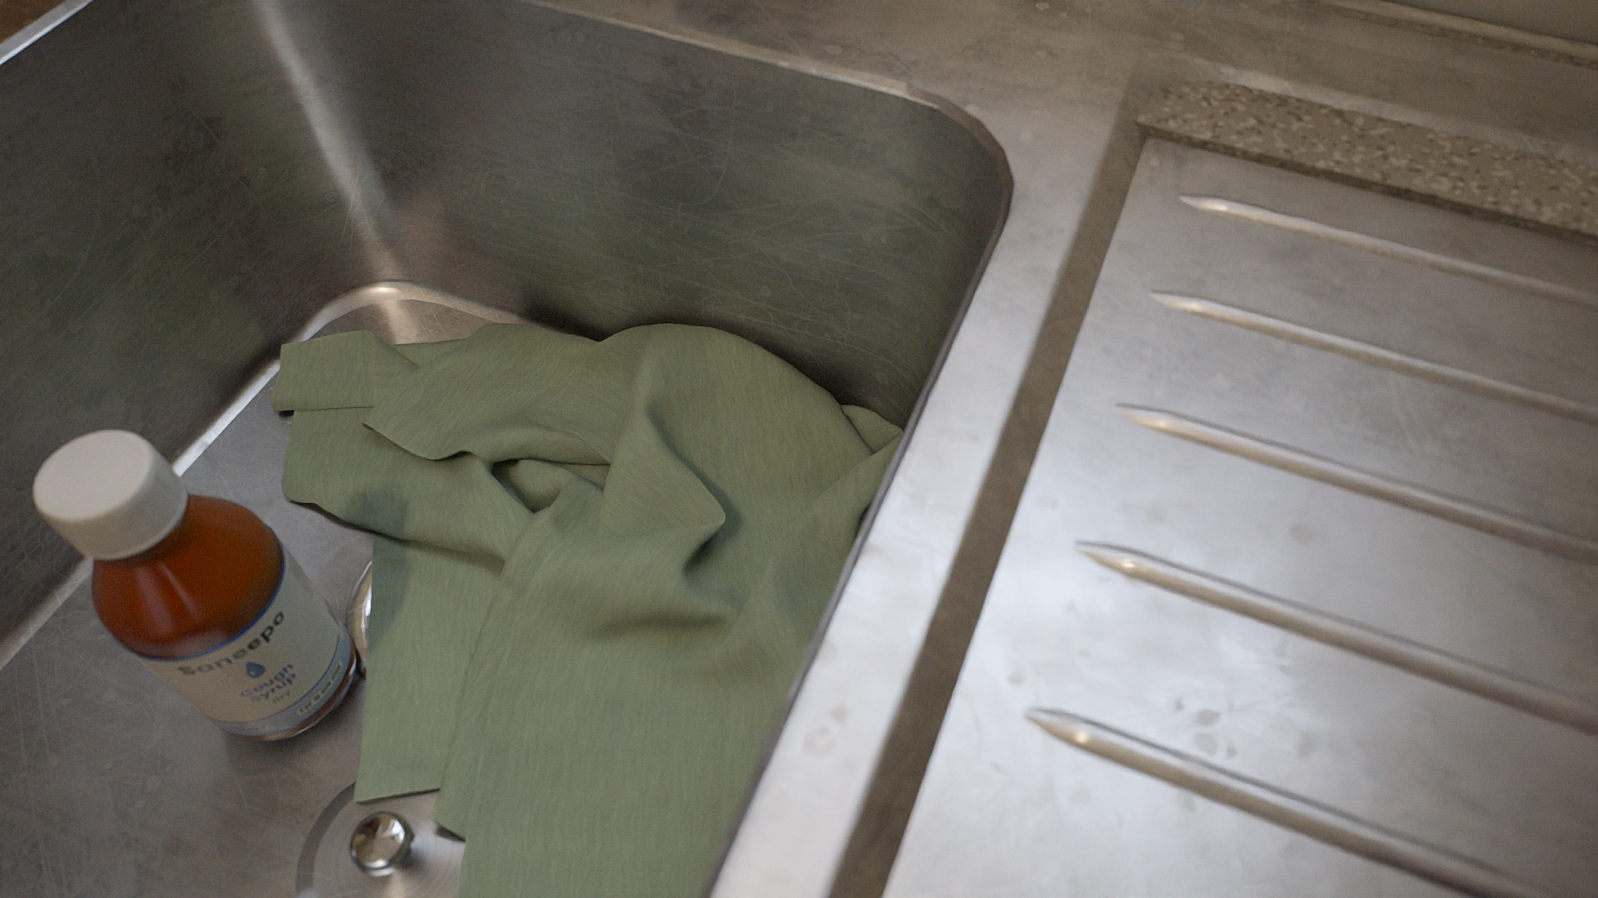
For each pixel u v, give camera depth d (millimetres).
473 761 377
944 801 216
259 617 338
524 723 391
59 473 295
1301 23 369
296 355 495
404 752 385
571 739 388
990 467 257
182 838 371
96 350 416
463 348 485
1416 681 232
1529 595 245
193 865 366
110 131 397
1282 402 278
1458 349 290
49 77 372
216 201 449
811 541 423
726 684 395
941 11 373
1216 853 210
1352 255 311
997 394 271
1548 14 368
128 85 399
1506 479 264
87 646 414
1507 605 244
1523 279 303
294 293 501
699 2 375
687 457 448
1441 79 353
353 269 516
